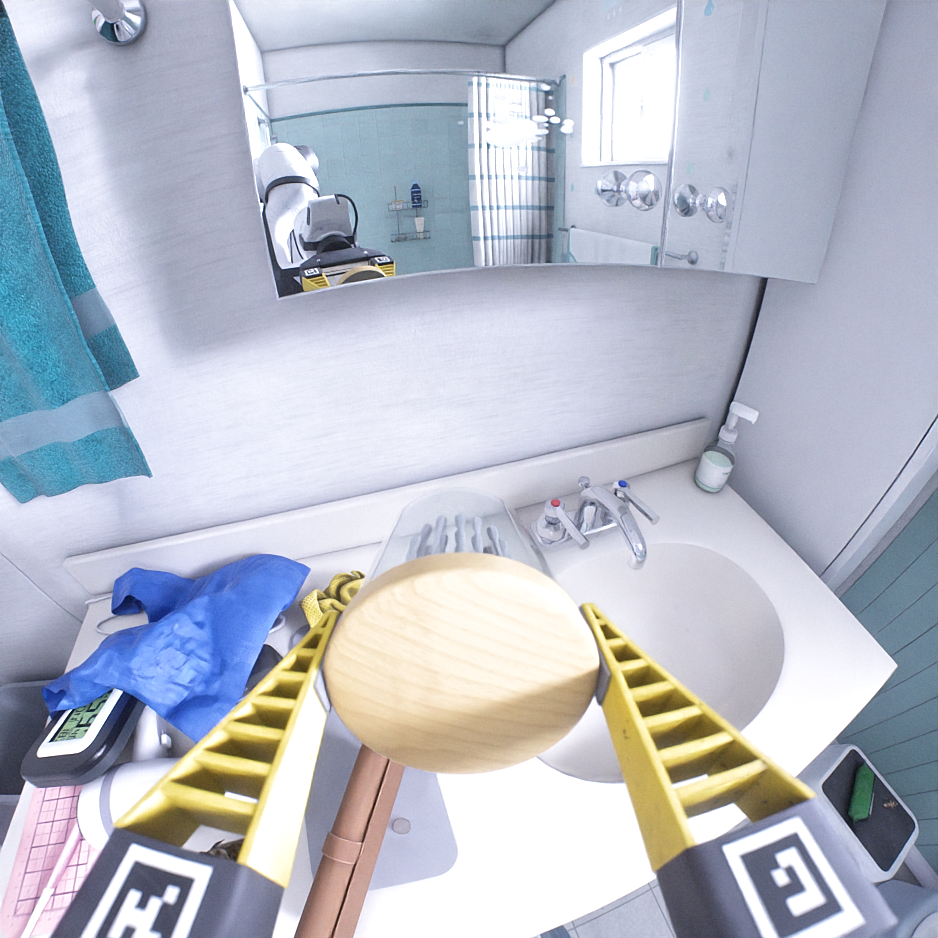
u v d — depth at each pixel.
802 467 0.518
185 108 0.209
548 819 0.274
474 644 0.084
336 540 0.549
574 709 0.089
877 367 0.355
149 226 0.258
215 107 0.218
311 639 0.098
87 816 0.178
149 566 0.466
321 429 0.460
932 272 0.251
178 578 0.488
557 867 0.235
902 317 0.303
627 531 0.446
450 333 0.438
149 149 0.217
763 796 0.050
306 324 0.379
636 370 0.554
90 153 0.195
